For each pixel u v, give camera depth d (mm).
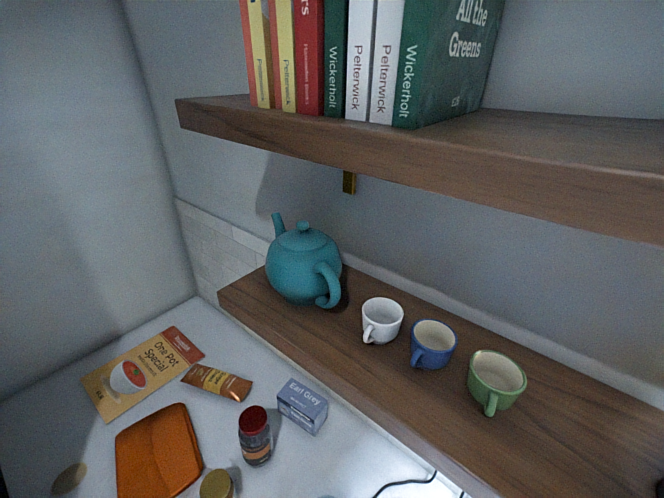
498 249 468
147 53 864
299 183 684
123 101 912
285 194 729
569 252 413
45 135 813
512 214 438
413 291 601
